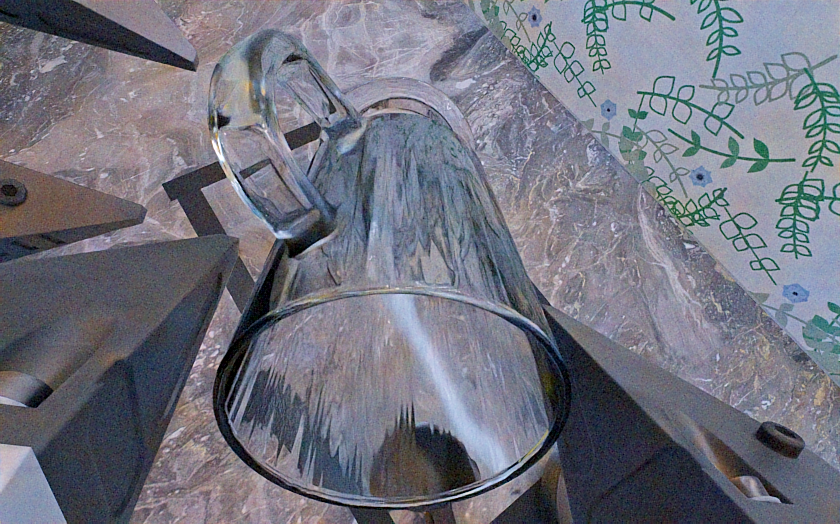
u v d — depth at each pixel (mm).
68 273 62
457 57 687
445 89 655
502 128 637
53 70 575
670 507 63
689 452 62
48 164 518
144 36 122
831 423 512
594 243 574
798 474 65
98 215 113
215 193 531
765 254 529
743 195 517
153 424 63
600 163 634
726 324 549
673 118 541
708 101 498
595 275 554
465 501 427
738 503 54
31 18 124
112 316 55
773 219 502
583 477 81
